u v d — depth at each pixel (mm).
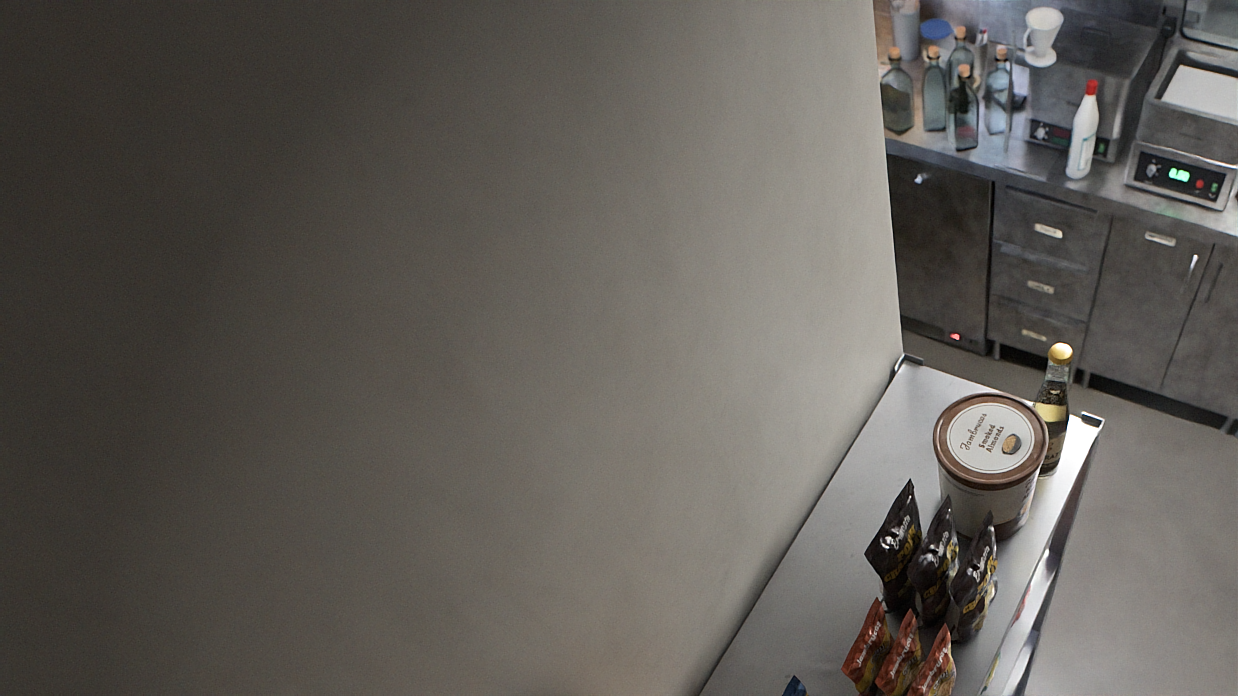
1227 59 2170
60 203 265
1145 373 2907
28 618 300
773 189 650
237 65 295
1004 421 850
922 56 2629
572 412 532
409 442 424
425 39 353
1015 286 2801
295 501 379
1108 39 2215
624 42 455
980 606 838
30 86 249
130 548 323
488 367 454
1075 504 1228
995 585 907
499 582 529
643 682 766
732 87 555
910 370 1077
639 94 480
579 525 584
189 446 328
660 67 487
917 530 850
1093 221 2433
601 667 686
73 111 260
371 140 348
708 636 862
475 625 524
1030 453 831
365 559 427
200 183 298
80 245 274
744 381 725
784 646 902
